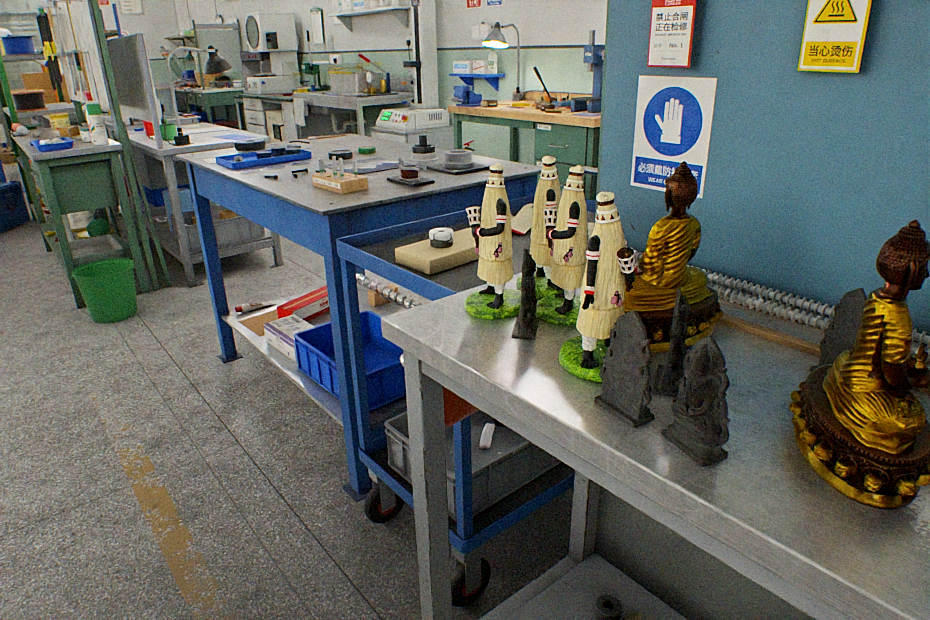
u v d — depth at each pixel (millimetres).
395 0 4816
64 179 2933
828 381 543
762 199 832
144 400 2264
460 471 1205
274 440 2018
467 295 899
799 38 739
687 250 712
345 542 1590
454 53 4608
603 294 639
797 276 822
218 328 2510
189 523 1661
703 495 490
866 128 709
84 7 2822
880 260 462
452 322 812
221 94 7685
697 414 522
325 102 5104
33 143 2875
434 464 902
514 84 4212
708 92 850
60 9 3359
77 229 3741
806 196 785
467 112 3770
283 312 2354
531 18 3937
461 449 1180
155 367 2505
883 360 465
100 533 1626
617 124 984
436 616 1018
